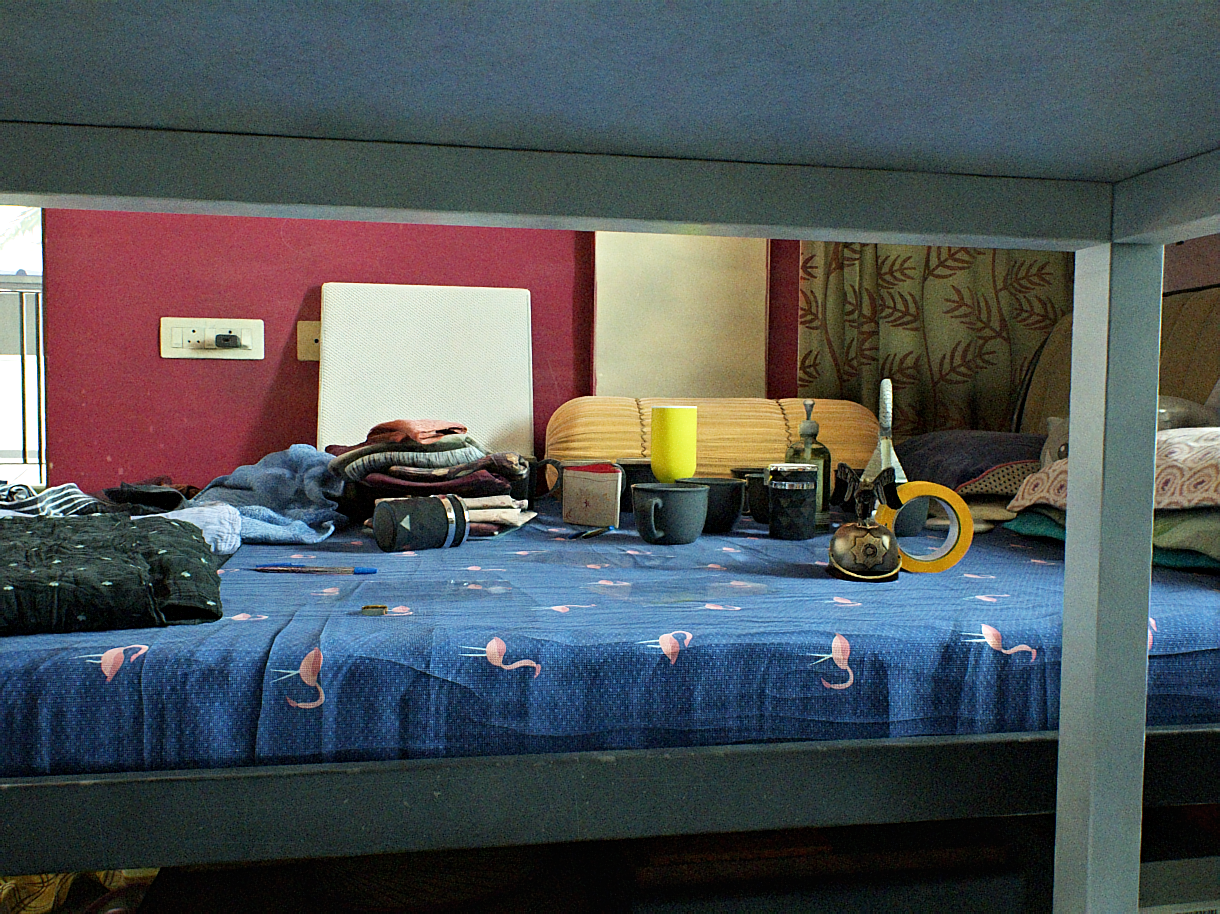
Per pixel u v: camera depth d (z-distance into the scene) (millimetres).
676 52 470
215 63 492
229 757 804
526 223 670
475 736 836
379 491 1769
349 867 972
